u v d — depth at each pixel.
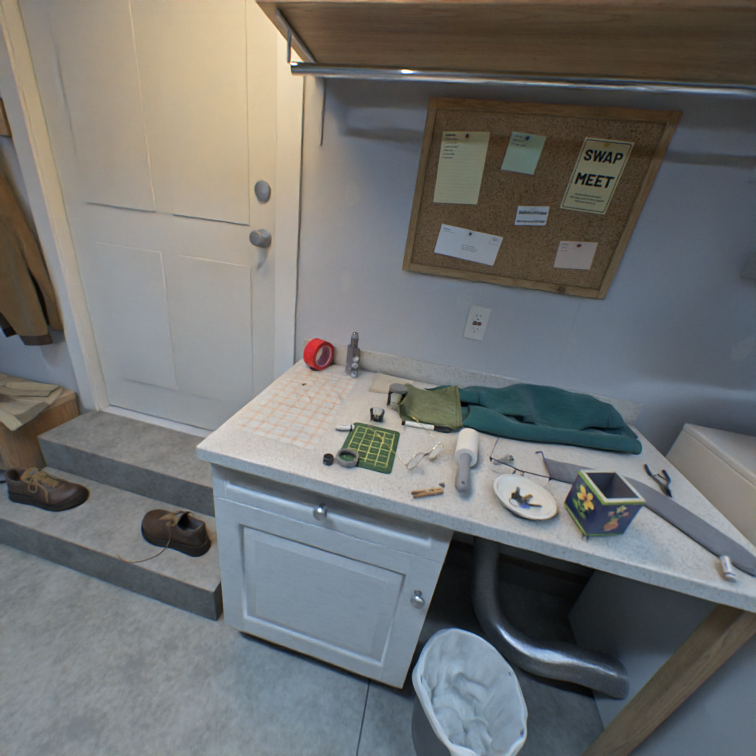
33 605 1.196
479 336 1.126
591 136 0.860
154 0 1.023
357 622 0.911
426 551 0.750
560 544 0.617
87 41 1.112
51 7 1.099
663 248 0.922
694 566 0.605
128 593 1.269
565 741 1.031
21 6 1.124
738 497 0.789
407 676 1.135
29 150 1.250
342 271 1.157
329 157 1.033
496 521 0.648
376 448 0.815
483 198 0.968
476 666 1.016
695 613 0.835
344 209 1.079
